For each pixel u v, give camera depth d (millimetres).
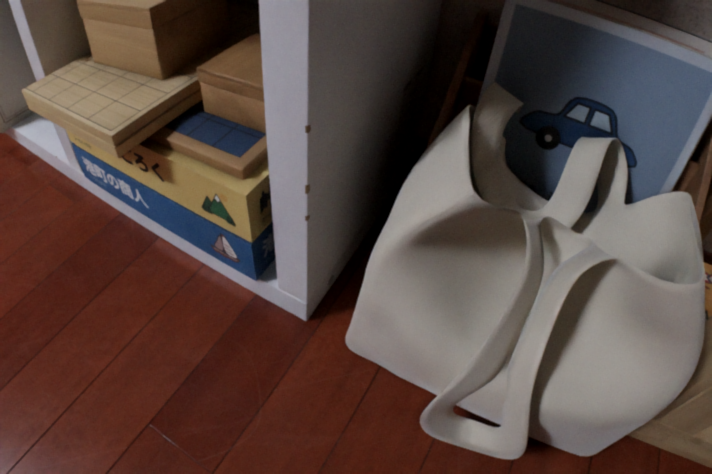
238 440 342
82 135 373
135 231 523
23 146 656
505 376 279
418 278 298
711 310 348
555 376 270
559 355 280
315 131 284
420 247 290
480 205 246
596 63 319
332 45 258
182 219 435
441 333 298
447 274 302
